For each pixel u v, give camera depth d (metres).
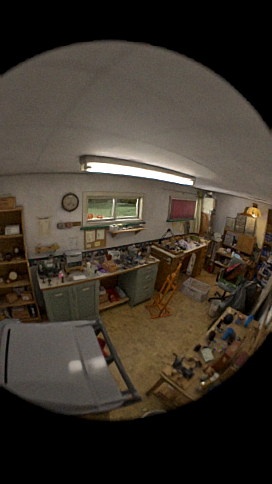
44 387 0.464
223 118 0.220
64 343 0.855
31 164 1.162
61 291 1.951
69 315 2.106
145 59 0.112
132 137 0.530
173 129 0.387
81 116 0.348
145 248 2.888
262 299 1.238
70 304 2.056
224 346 0.952
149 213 3.157
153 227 3.309
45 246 2.292
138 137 0.523
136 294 2.686
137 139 0.551
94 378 0.636
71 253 2.191
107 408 0.413
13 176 1.809
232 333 1.020
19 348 0.681
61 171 1.987
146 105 0.269
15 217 1.952
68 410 0.361
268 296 1.455
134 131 0.460
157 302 2.637
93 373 0.674
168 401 0.786
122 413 0.774
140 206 3.052
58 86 0.188
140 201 3.036
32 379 0.490
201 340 1.142
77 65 0.133
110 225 2.684
